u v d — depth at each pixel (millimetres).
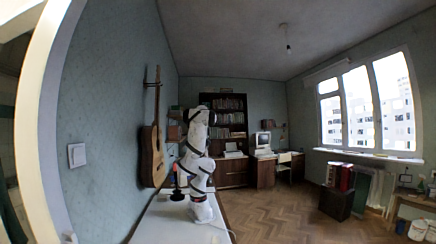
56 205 183
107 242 341
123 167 622
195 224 660
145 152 843
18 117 150
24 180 142
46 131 196
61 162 242
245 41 1730
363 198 1116
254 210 1854
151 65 1109
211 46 1850
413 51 623
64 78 259
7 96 496
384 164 1060
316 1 891
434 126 484
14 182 442
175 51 1911
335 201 1302
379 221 847
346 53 1599
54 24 184
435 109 472
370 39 1143
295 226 1330
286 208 1781
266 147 2906
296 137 3056
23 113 157
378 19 800
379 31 960
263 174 2446
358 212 1112
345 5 821
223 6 1103
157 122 963
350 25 1064
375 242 626
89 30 326
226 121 2817
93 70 394
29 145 158
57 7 184
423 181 526
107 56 473
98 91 440
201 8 1117
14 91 580
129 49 673
